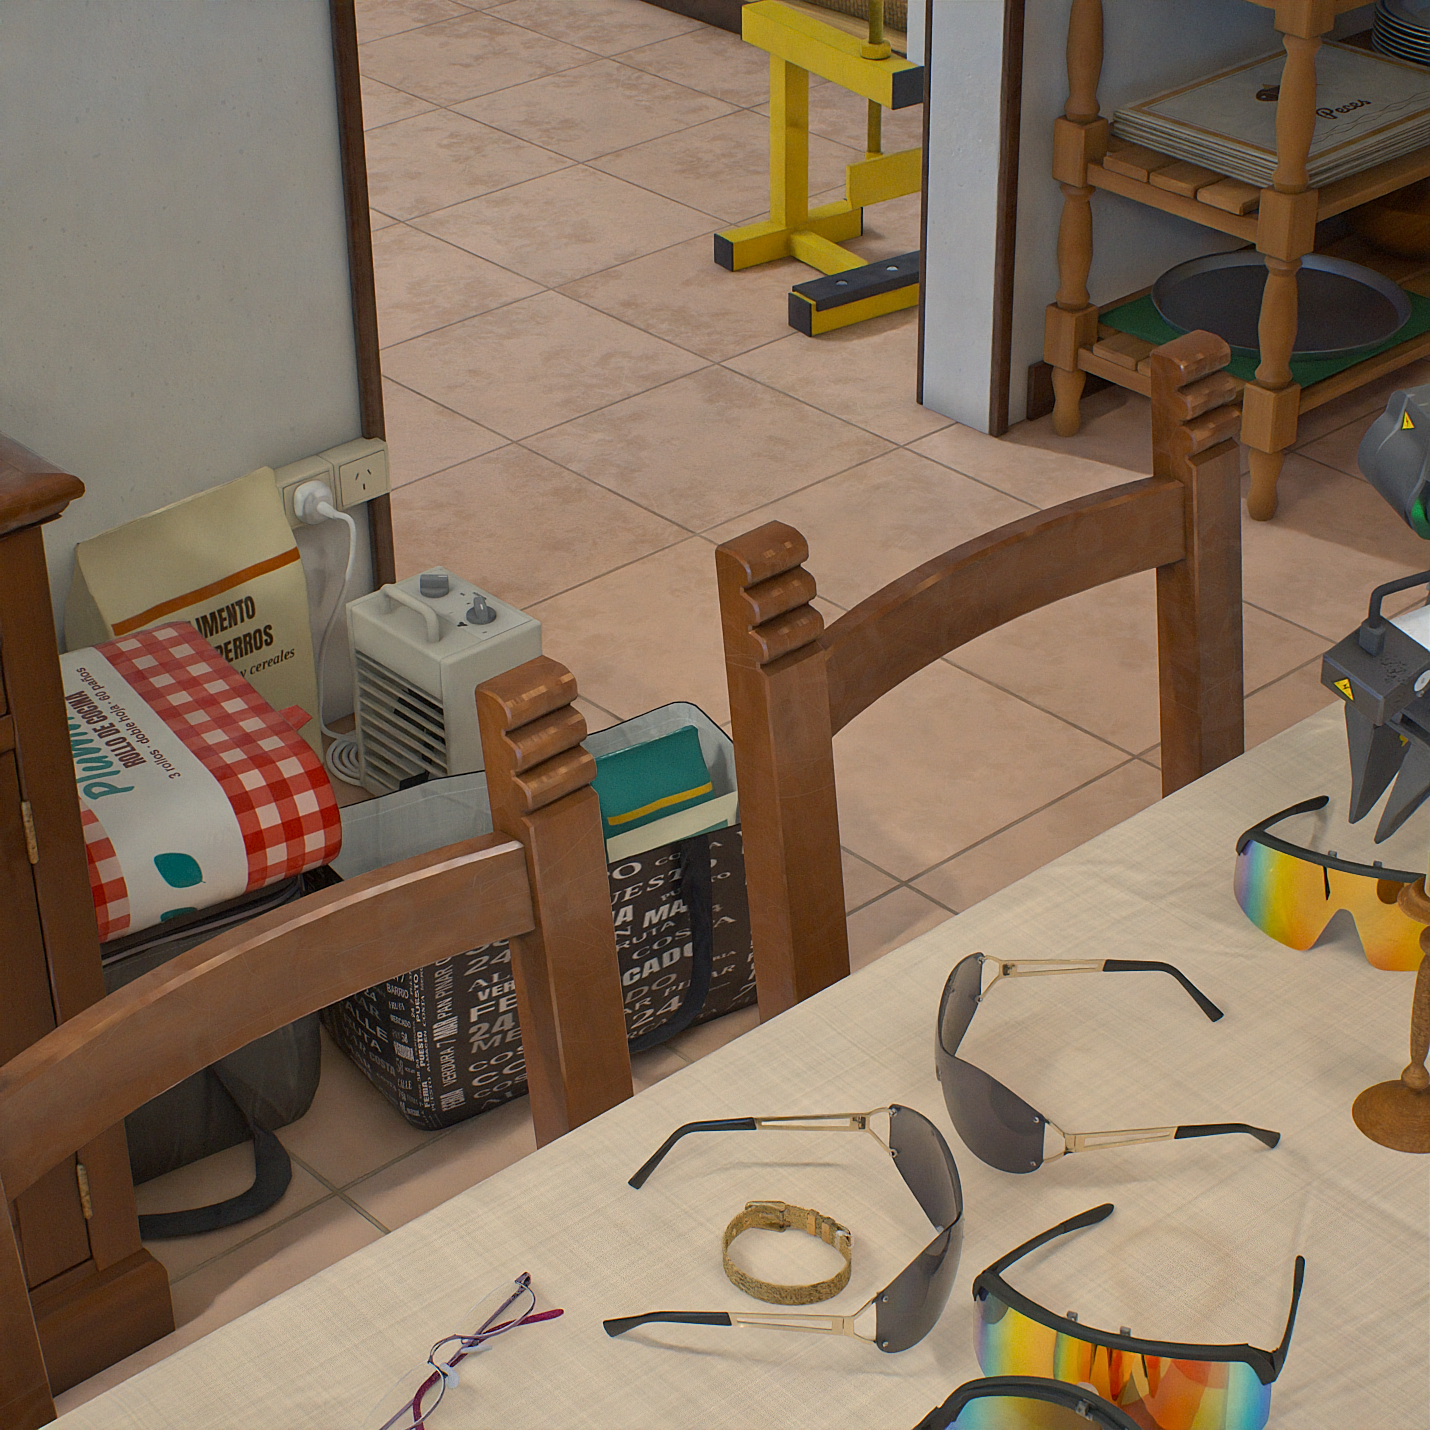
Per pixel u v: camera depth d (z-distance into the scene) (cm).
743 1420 140.6
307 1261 264.6
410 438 402.7
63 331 297.3
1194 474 197.0
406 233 463.1
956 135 385.8
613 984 169.2
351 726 340.6
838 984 169.2
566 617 361.1
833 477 391.5
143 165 296.3
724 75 521.7
